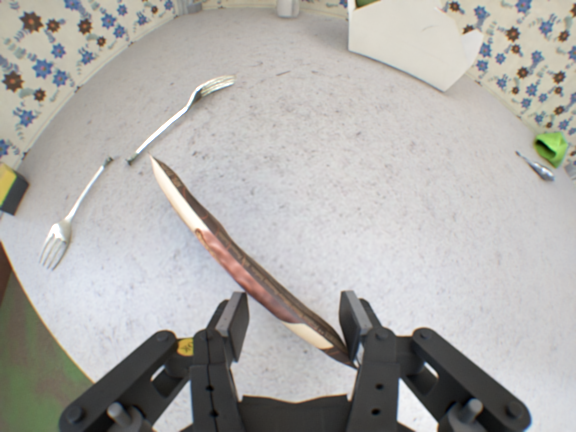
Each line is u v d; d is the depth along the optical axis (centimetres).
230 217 17.0
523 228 19.1
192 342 7.0
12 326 45.2
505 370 11.5
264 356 13.3
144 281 14.4
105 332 12.0
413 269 16.3
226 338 7.7
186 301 14.3
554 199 23.6
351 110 22.8
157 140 19.7
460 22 24.9
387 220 17.8
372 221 17.7
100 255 14.6
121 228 15.8
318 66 26.4
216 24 34.6
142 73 25.9
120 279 14.1
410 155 21.0
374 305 15.1
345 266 16.2
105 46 26.7
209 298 14.6
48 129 21.4
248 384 12.2
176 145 19.5
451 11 23.8
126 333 12.4
